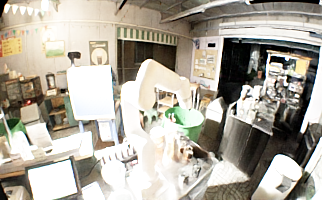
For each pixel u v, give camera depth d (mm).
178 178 585
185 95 542
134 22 3015
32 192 248
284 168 767
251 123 1343
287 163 809
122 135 2058
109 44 2780
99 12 2361
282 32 1939
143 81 351
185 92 532
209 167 655
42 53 1780
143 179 479
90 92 1186
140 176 493
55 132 2046
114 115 1349
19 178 321
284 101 2291
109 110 1314
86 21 2228
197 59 4651
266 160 1698
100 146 1745
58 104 2277
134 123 499
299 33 1600
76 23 2106
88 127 2456
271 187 830
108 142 1868
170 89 456
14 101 1266
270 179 870
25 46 1450
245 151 1385
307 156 964
